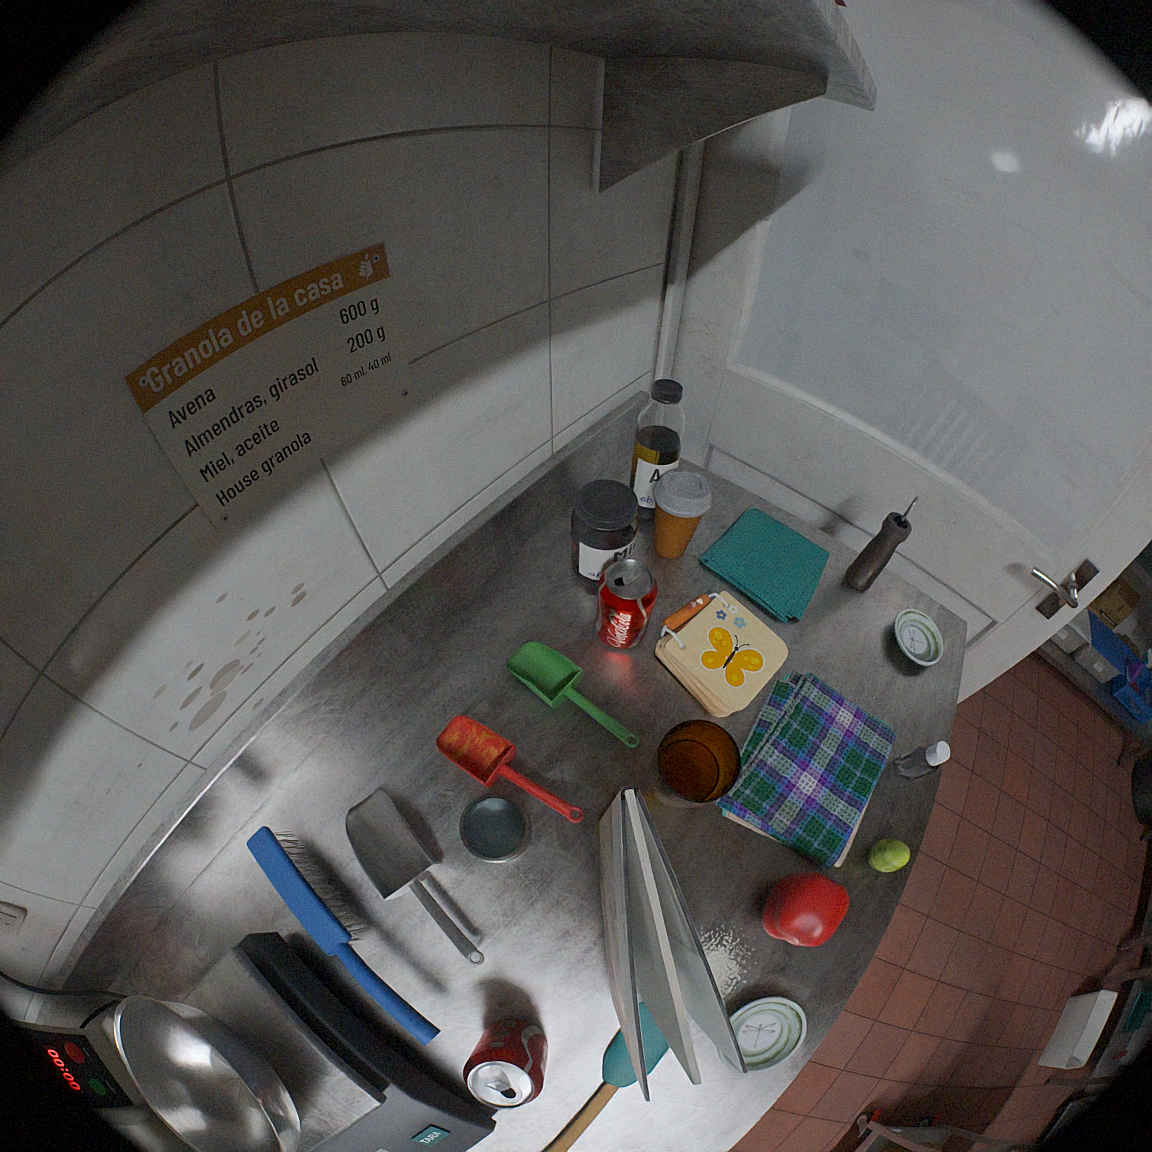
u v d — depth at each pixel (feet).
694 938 0.595
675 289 2.034
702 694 1.619
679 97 0.832
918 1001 2.299
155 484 0.663
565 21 0.468
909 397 1.779
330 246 0.731
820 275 1.686
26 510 0.372
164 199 0.347
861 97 0.624
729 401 2.501
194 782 1.032
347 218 0.715
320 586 1.266
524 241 1.183
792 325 1.969
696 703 1.650
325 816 1.299
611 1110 0.703
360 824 1.291
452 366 1.274
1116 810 2.941
